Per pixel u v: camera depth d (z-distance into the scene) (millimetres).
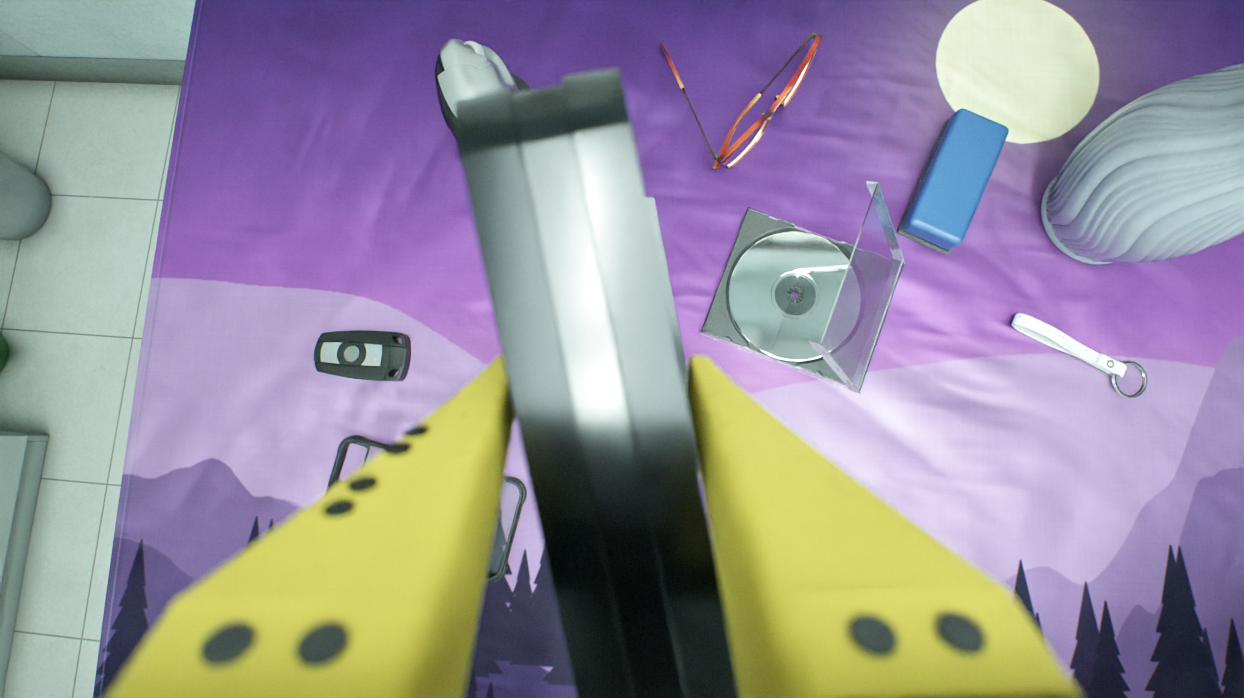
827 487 82
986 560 503
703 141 561
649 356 98
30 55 1338
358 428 536
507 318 97
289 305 554
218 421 542
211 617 60
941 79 562
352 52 586
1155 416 514
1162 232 427
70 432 1320
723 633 102
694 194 555
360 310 551
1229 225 404
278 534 71
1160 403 515
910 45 567
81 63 1354
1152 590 495
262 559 67
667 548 100
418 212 562
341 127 576
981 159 519
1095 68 558
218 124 581
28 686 1249
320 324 550
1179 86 407
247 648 56
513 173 95
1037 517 506
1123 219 440
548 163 96
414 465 85
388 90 580
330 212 565
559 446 99
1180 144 390
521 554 517
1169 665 486
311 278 557
